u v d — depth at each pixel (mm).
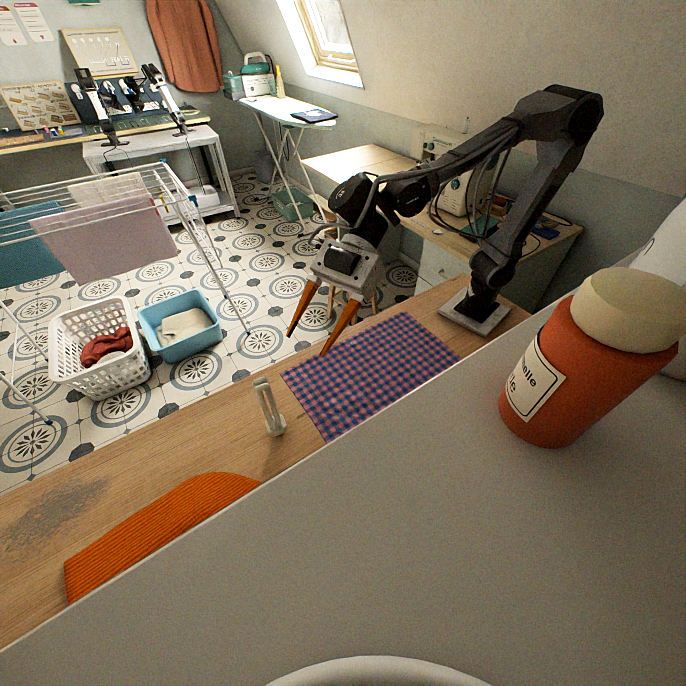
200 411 616
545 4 1025
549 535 105
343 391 640
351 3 1655
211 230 2972
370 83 1980
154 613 93
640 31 900
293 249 2707
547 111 449
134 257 1449
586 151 1242
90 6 2543
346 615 92
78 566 445
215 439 576
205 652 88
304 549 104
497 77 1316
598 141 1183
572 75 1102
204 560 102
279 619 92
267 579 98
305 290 547
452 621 91
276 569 100
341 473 120
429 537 105
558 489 115
